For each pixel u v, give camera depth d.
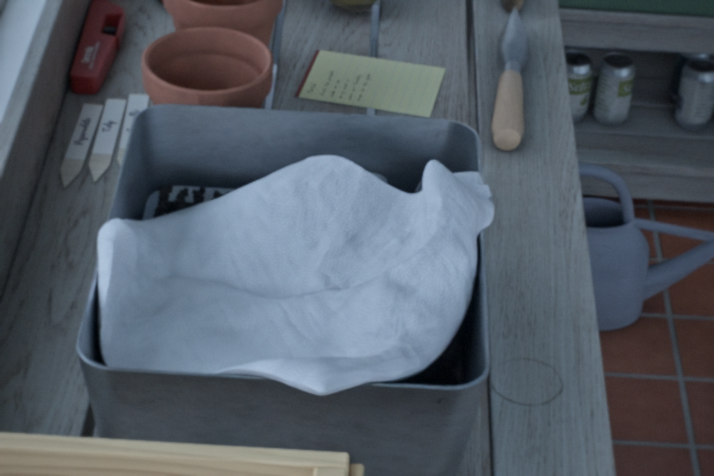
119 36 1.872
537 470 1.392
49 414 1.417
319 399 1.279
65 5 1.778
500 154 1.754
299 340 1.372
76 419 1.414
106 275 1.337
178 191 1.591
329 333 1.369
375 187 1.472
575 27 2.957
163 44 1.698
